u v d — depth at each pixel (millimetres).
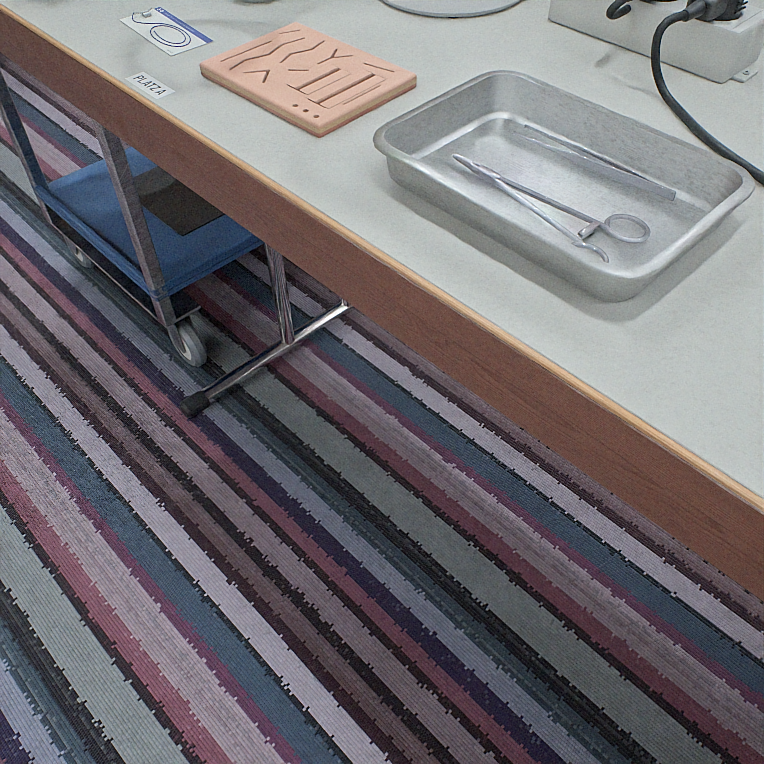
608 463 418
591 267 412
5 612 1101
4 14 737
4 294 1570
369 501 1217
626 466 408
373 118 582
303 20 702
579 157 524
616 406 387
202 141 568
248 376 1379
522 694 1011
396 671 1034
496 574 1128
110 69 644
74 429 1327
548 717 991
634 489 414
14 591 1123
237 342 1464
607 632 1066
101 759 965
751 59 619
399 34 679
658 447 376
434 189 489
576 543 1161
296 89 592
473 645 1057
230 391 1380
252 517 1201
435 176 471
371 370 1409
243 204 581
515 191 501
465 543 1164
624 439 392
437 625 1077
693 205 498
